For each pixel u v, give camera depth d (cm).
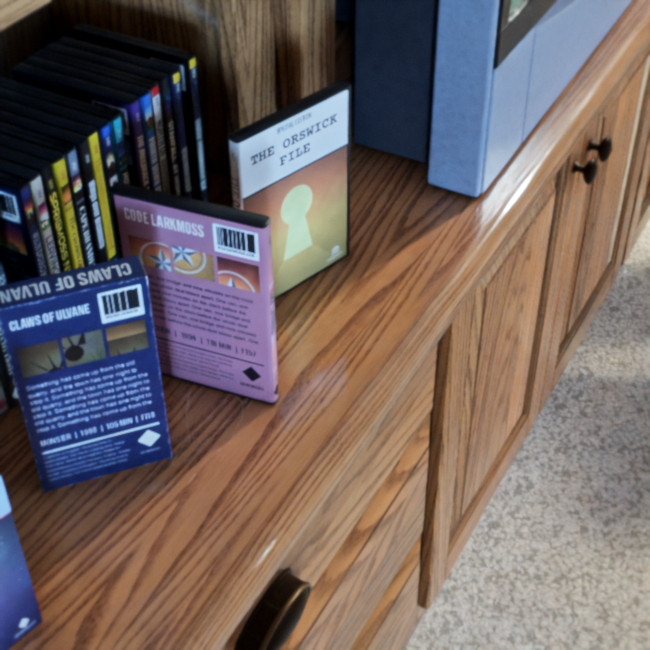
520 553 176.0
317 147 101.9
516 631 165.4
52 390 84.1
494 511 182.3
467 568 173.9
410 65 118.4
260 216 86.0
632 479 187.2
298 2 108.4
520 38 114.7
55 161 92.3
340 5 149.6
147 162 104.7
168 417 96.7
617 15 150.3
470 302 127.7
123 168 100.8
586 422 197.1
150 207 88.2
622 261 218.0
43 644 80.0
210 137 121.9
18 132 95.5
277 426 95.9
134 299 81.6
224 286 90.6
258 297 90.0
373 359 102.1
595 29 141.9
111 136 98.2
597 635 164.8
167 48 106.6
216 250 88.5
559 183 151.3
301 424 96.0
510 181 123.4
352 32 149.8
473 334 136.2
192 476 91.7
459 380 134.3
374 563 126.5
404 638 151.9
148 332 83.9
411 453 128.9
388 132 125.0
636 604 168.8
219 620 82.1
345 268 112.0
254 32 108.1
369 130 126.1
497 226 117.5
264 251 86.8
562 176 150.6
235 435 95.1
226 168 123.4
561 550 176.4
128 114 100.0
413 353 103.6
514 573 173.2
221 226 86.7
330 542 109.8
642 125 190.0
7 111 98.3
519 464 189.9
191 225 87.8
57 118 97.1
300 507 89.9
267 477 91.6
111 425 88.5
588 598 169.7
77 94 101.6
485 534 178.8
